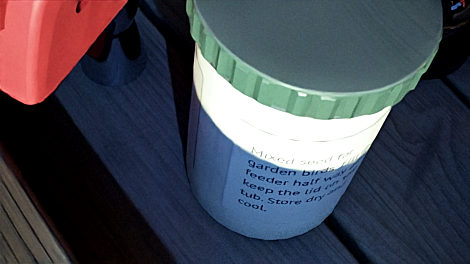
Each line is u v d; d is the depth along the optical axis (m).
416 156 0.380
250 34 0.228
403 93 0.233
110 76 0.378
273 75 0.220
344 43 0.230
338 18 0.236
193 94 0.292
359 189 0.365
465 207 0.366
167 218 0.345
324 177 0.285
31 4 0.205
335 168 0.280
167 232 0.341
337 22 0.235
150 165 0.360
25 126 0.364
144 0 0.423
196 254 0.337
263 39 0.227
